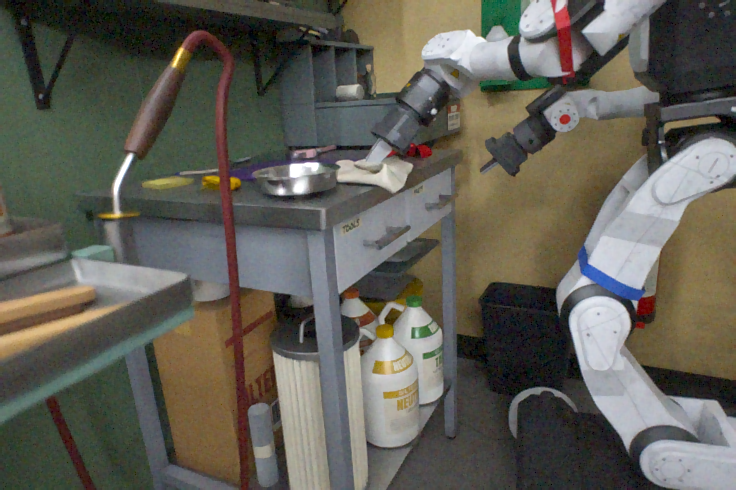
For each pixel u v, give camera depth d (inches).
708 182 34.02
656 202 35.61
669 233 36.46
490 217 71.82
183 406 44.94
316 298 32.16
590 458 48.14
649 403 41.27
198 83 50.41
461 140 70.54
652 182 35.30
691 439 40.57
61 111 38.53
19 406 12.66
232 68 26.73
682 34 31.27
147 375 45.06
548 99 48.28
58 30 37.84
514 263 72.15
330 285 31.75
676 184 34.60
